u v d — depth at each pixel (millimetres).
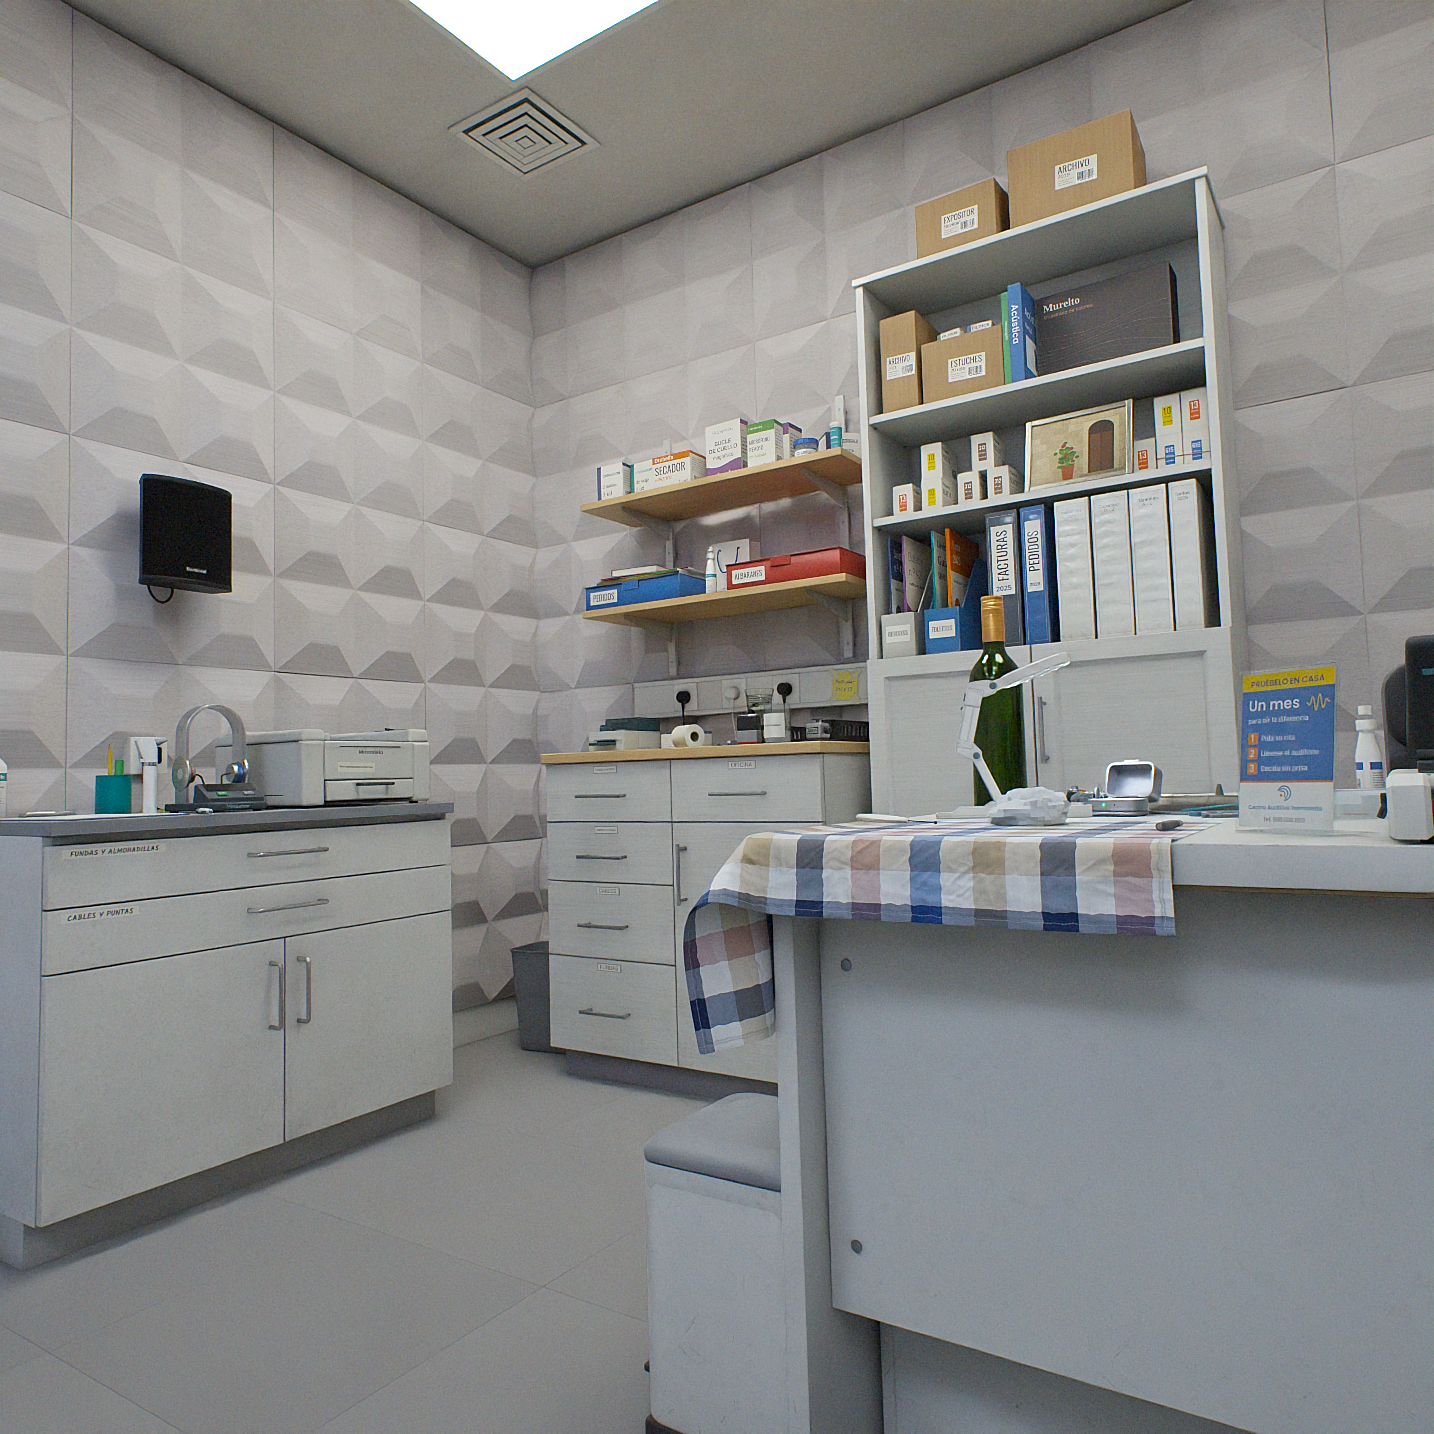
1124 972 937
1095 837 919
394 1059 2328
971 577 2490
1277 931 871
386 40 2502
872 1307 1060
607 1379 1379
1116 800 1284
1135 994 931
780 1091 1067
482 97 2717
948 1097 1024
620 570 2960
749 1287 1180
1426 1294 806
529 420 3523
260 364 2680
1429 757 808
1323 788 871
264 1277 1696
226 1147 1991
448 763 3155
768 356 3026
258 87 2658
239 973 2033
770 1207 1167
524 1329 1510
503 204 3219
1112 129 2259
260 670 2651
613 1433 1266
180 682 2474
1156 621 2154
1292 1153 859
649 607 2868
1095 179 2273
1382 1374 820
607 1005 2681
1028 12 2471
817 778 2365
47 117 2283
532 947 3197
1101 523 2221
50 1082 1743
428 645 3114
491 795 3293
